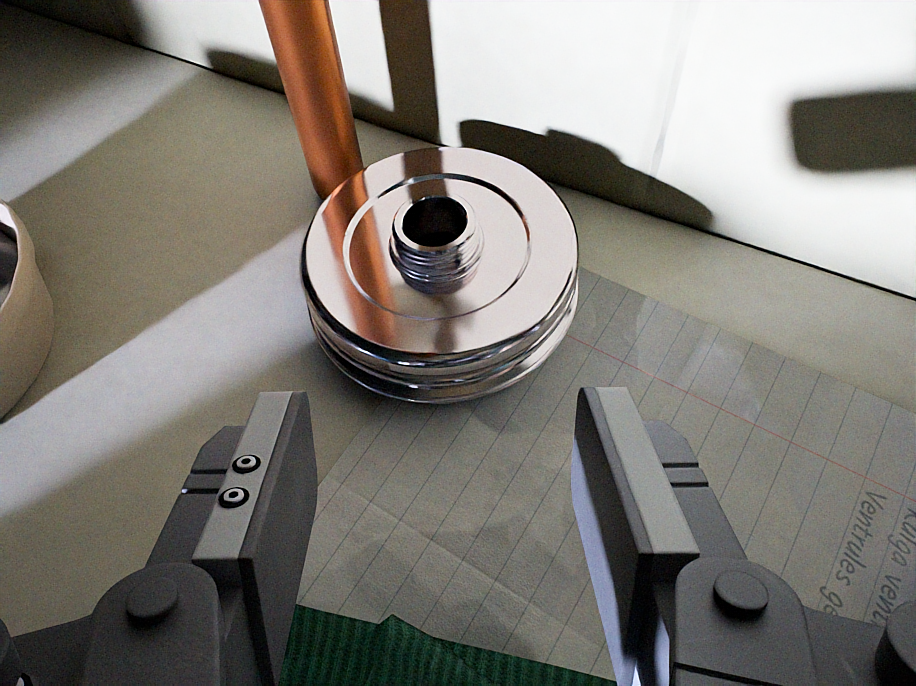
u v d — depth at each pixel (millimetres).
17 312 174
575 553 158
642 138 191
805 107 162
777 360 180
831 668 70
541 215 186
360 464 173
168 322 199
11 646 69
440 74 208
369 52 215
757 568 75
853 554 154
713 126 177
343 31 213
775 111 167
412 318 172
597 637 149
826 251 190
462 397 178
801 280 192
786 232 191
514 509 164
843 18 144
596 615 151
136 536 167
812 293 190
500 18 183
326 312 175
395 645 142
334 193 196
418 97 219
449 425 176
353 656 143
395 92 222
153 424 183
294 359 190
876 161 164
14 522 171
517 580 156
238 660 79
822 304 188
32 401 189
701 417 173
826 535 156
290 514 99
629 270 198
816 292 190
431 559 159
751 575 72
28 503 174
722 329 185
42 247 218
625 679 88
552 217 186
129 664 66
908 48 143
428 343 168
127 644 68
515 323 169
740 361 180
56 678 71
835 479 163
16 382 183
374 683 139
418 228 190
